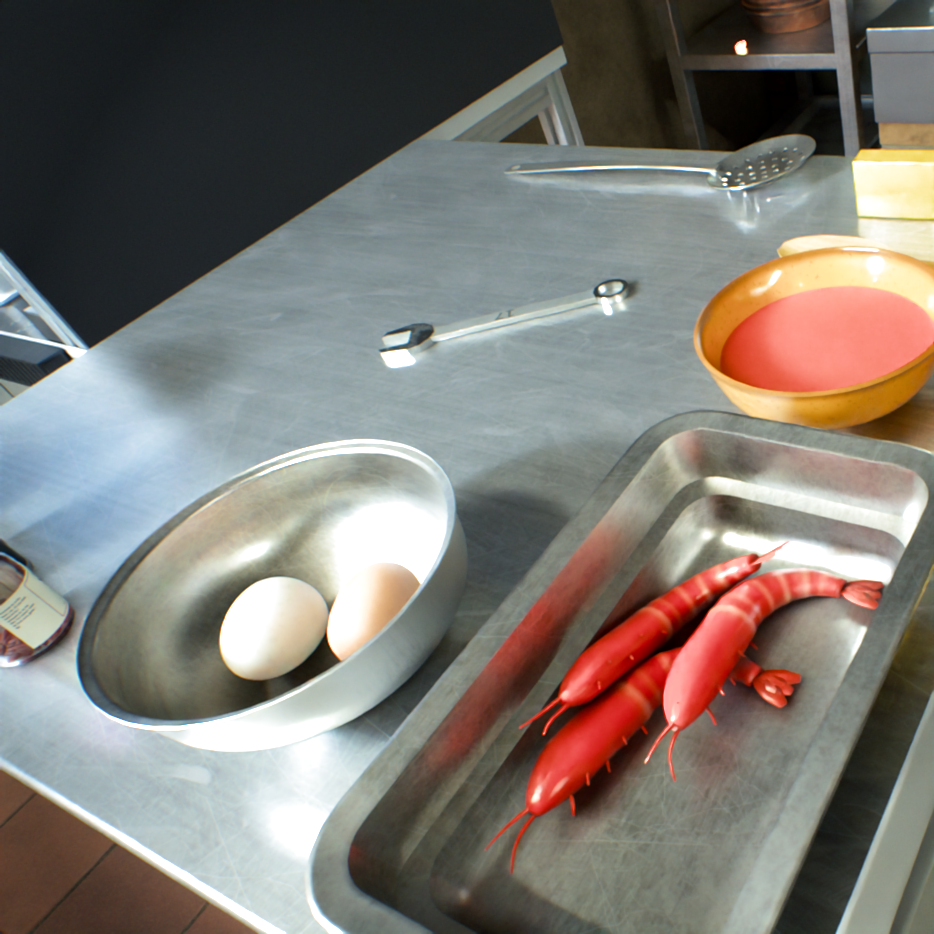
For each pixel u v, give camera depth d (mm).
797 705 368
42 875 1394
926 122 1878
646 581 406
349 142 1074
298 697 336
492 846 338
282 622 402
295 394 618
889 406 451
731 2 2493
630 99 2186
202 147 923
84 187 836
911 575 326
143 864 1378
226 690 410
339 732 399
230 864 360
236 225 972
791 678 373
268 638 397
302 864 354
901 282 514
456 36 1184
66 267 836
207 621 428
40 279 820
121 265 878
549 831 346
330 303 711
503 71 1270
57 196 818
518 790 349
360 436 567
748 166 756
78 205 835
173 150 899
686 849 331
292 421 593
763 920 246
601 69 2067
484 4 1215
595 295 636
